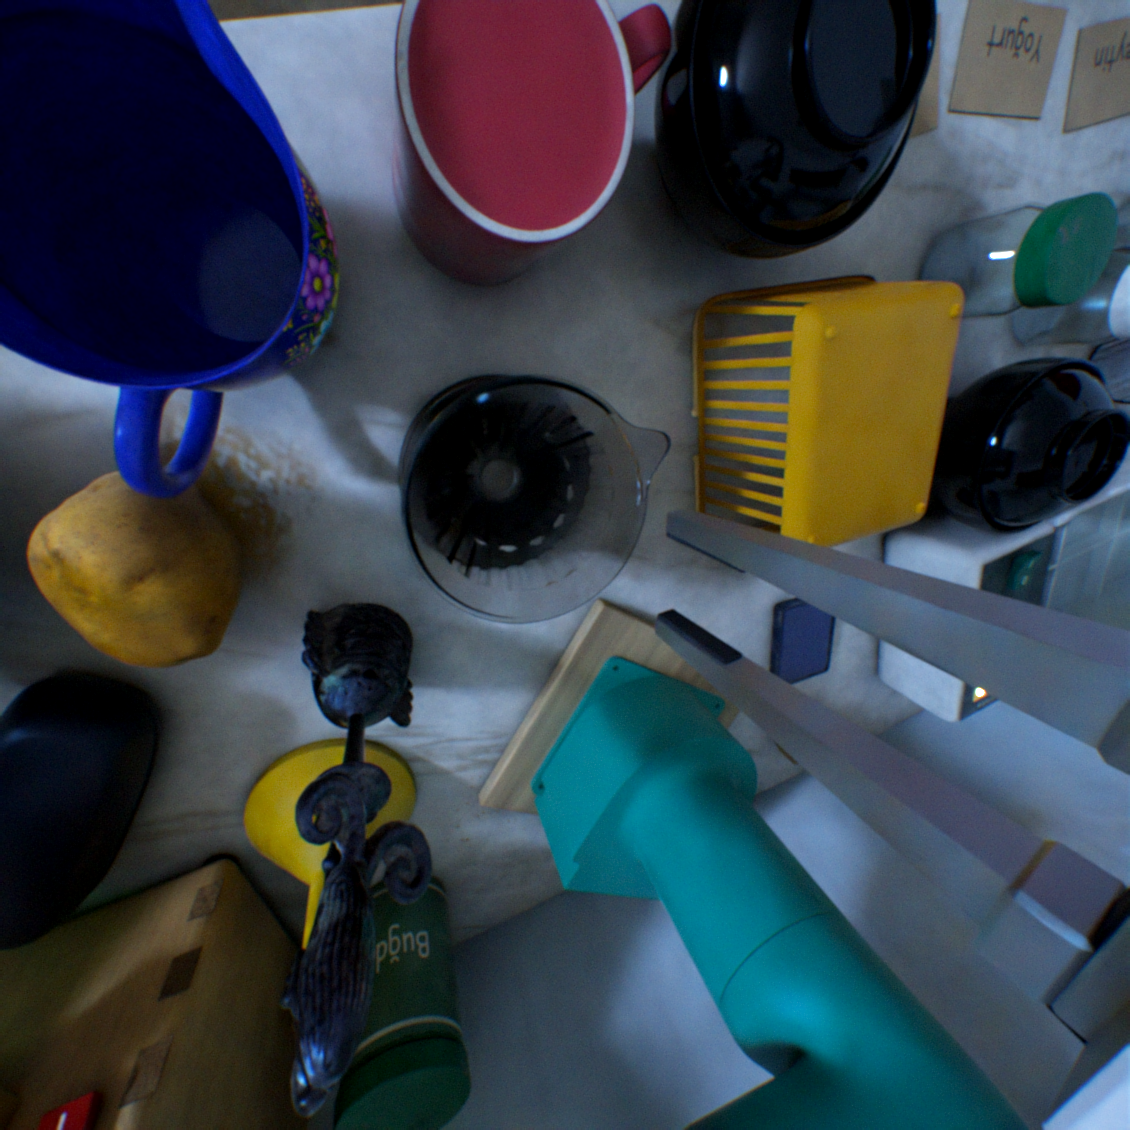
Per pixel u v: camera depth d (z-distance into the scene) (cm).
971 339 37.5
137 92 16.4
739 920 23.4
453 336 26.1
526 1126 33.4
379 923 34.9
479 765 37.0
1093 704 7.4
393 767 33.3
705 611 38.8
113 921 28.8
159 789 29.8
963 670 8.9
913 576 10.3
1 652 24.7
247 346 23.0
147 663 21.0
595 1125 32.8
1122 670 7.1
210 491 25.0
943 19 28.3
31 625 24.7
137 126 17.6
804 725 12.5
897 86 19.5
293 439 25.4
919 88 19.0
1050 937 8.3
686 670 38.7
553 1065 35.9
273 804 30.2
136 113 17.2
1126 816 42.1
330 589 28.8
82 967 26.7
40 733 22.6
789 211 21.2
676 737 30.9
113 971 26.1
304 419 25.3
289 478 26.0
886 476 28.5
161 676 27.5
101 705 24.4
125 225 19.8
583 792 32.5
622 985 39.3
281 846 29.6
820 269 31.5
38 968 27.1
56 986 26.0
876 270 32.8
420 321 25.4
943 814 10.2
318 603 28.9
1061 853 9.3
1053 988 8.5
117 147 17.9
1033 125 32.7
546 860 43.2
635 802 30.7
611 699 35.4
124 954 26.9
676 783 30.3
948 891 10.0
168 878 32.1
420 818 37.0
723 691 14.9
